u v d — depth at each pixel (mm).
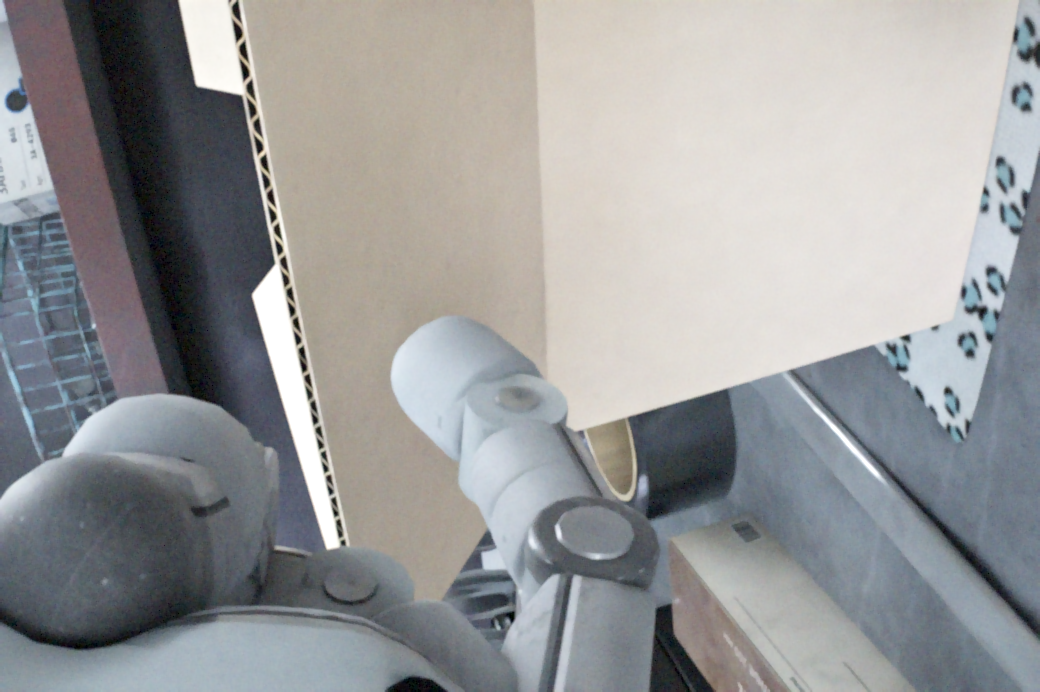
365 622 76
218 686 69
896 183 321
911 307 356
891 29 287
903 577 440
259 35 168
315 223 195
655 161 289
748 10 270
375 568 126
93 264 632
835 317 346
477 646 116
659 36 267
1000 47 302
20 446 926
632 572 128
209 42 482
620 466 641
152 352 673
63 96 578
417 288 236
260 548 111
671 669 632
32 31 555
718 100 283
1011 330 340
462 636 117
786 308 337
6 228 785
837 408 464
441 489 274
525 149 267
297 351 205
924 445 405
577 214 291
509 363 162
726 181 300
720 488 589
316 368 208
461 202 244
